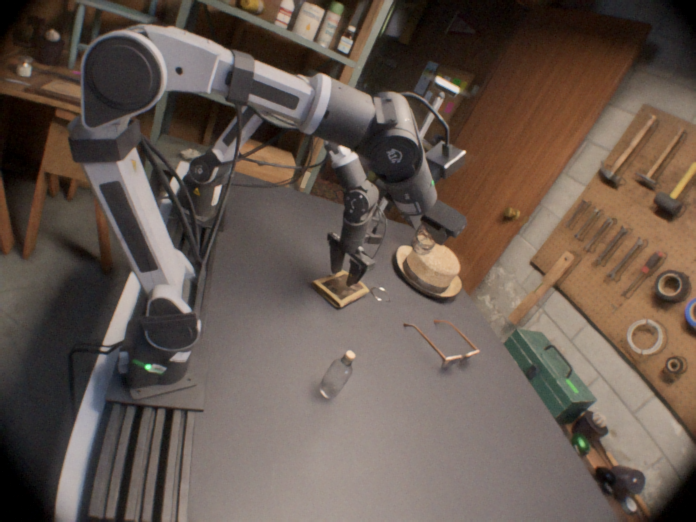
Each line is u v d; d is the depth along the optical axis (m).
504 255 2.050
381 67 4.082
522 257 1.936
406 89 3.558
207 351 0.552
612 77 1.459
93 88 0.245
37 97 1.006
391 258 1.207
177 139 1.901
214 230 0.492
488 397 0.813
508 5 2.425
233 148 0.770
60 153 1.174
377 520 0.475
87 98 0.247
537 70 1.857
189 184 0.817
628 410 1.289
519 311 1.771
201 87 0.284
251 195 1.145
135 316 0.584
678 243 1.238
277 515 0.428
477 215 2.063
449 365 0.827
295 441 0.529
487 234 1.967
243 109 0.723
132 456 0.409
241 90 0.297
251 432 0.511
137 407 0.463
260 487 0.450
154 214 0.365
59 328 1.212
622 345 1.353
